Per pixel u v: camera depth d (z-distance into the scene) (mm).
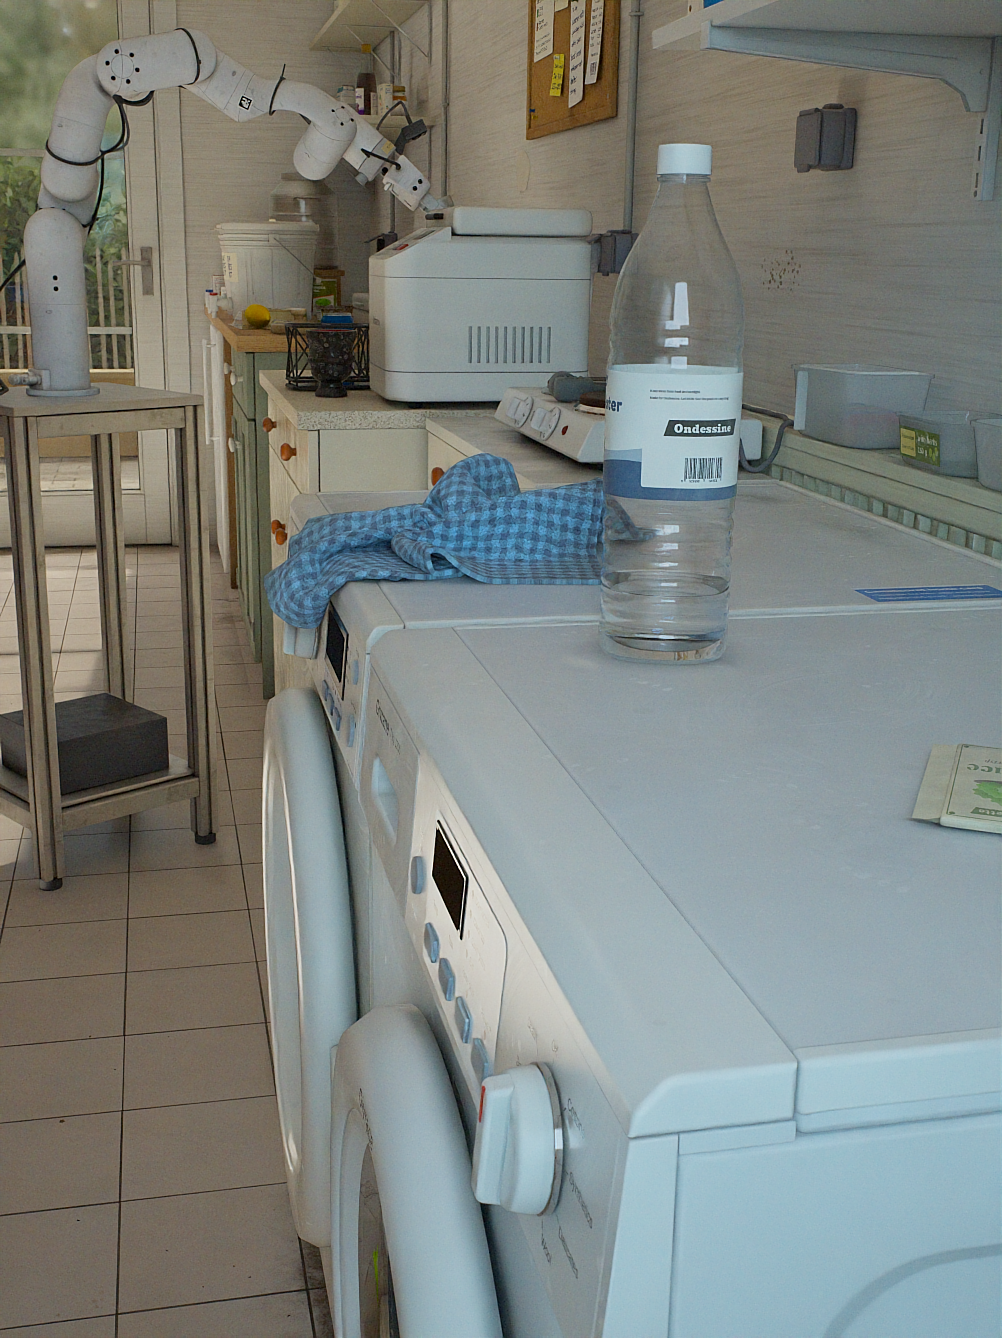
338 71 5467
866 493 1560
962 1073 502
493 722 837
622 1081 495
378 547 1291
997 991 538
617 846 665
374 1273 999
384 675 978
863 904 609
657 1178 487
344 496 1593
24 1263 1700
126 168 5402
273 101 2574
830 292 1855
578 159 2902
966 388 1555
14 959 2422
